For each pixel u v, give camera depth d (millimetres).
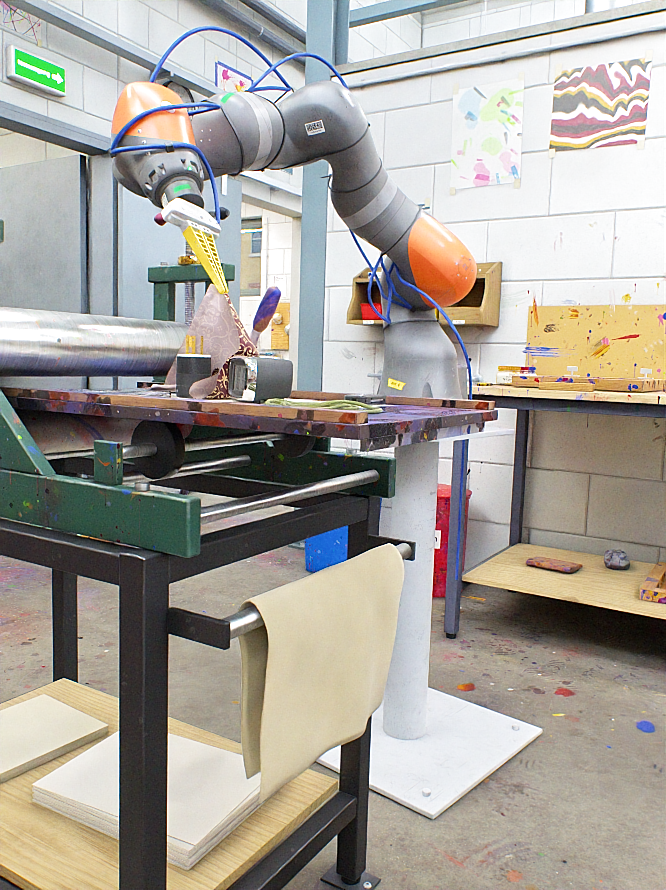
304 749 928
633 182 2786
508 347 3085
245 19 5130
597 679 2241
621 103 2785
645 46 2729
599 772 1724
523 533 3112
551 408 2295
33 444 956
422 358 1681
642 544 2873
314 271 3548
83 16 4158
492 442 3152
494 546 3183
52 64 3953
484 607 2877
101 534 878
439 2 5612
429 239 1608
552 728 1927
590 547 2973
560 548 3036
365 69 3320
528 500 3090
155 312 1441
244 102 1320
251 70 5401
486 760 1734
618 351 2855
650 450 2827
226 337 1143
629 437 2863
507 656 2397
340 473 1249
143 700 827
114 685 2097
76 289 4592
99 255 4513
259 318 1414
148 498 833
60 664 1687
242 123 1312
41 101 3979
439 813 1538
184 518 807
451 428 953
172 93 1230
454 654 2400
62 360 1124
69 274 4615
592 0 2975
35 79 3876
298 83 5887
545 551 2910
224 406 826
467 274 1644
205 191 4977
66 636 1680
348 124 1452
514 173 3014
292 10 5744
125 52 4270
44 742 1367
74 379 4666
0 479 972
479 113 3070
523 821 1529
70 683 1656
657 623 2757
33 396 997
